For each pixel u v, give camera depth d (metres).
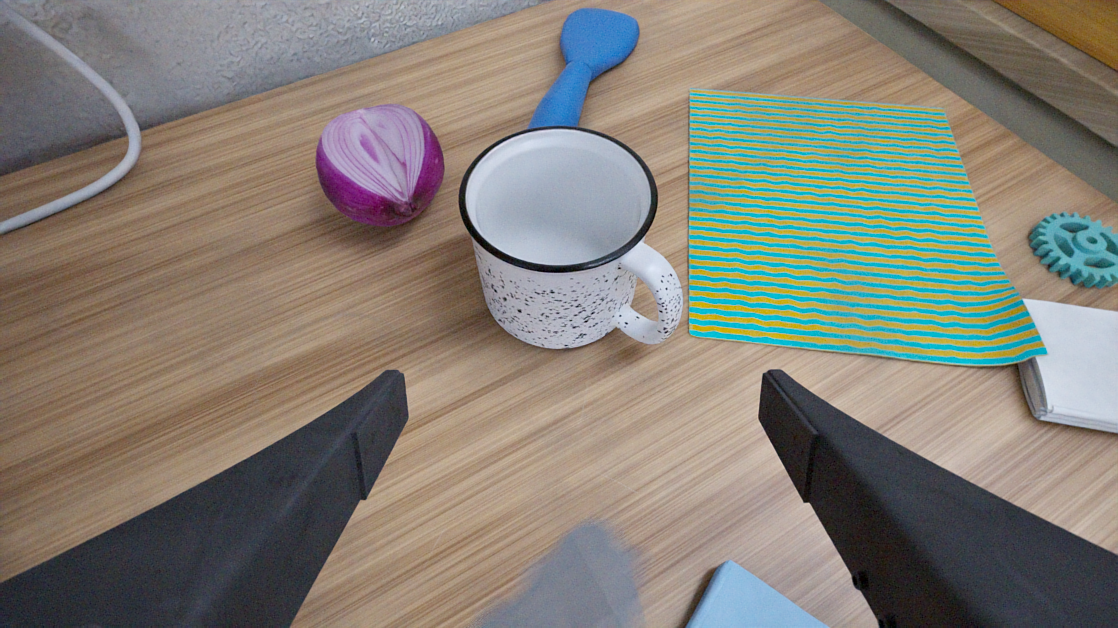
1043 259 0.338
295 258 0.344
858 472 0.093
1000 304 0.316
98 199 0.370
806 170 0.381
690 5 0.487
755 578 0.237
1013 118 0.472
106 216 0.362
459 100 0.421
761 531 0.260
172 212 0.364
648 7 0.485
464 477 0.274
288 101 0.421
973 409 0.292
